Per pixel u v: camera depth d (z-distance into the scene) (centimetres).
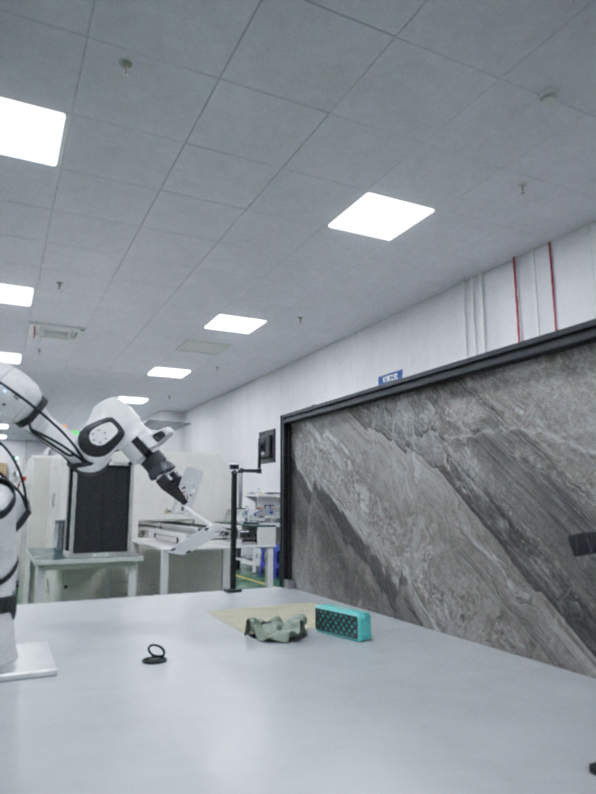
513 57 296.3
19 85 315.5
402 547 189.1
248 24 276.0
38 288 616.8
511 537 149.1
